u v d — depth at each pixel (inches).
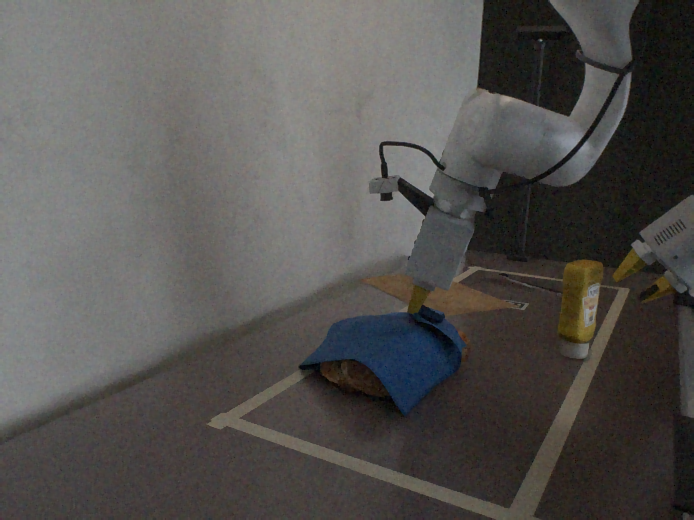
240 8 37.28
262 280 43.73
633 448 24.06
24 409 26.51
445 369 29.07
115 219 30.10
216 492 20.25
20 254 25.41
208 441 23.63
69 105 26.73
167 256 34.01
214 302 38.67
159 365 34.52
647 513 19.75
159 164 32.50
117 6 28.47
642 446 24.24
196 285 36.76
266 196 42.82
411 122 69.38
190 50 33.59
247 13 38.01
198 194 35.85
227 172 38.22
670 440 24.79
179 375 29.98
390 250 68.19
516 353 34.71
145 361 33.40
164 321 34.46
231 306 40.50
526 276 54.98
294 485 20.83
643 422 26.39
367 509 19.60
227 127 37.63
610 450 23.86
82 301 28.81
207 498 19.90
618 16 20.04
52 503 19.26
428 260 26.92
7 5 23.43
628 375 31.83
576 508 19.95
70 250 27.79
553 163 23.10
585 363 33.40
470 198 26.34
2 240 24.56
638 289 51.33
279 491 20.45
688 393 25.88
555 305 45.36
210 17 34.79
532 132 22.37
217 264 38.47
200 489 20.39
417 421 25.92
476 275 54.72
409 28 65.02
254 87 39.76
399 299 45.65
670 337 38.47
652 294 32.93
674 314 43.88
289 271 47.26
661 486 21.36
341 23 50.12
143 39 30.27
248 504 19.65
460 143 25.90
